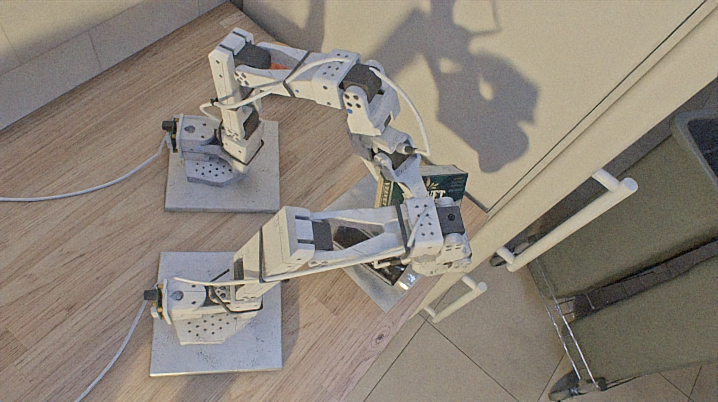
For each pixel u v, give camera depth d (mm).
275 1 856
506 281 1839
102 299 647
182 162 742
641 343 1340
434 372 1629
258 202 741
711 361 1176
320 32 833
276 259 474
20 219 668
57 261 655
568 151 671
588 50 563
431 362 1642
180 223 714
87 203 697
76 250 666
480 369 1669
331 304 712
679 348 1234
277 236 478
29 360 598
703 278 1139
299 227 464
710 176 1055
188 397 619
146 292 580
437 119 789
